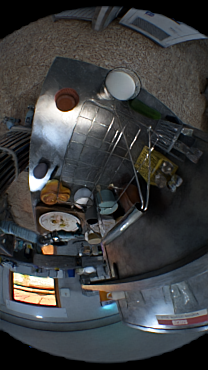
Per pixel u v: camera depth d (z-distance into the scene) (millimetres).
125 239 658
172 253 343
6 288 1139
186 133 254
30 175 410
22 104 711
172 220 396
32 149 343
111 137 387
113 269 644
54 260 2276
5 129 805
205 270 79
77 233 456
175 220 383
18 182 1314
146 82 810
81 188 518
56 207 537
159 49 445
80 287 2363
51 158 389
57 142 354
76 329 969
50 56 431
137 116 346
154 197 522
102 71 218
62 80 215
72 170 447
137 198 461
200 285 165
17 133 627
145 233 519
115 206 523
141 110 293
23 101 694
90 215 512
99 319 1503
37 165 360
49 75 189
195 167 336
